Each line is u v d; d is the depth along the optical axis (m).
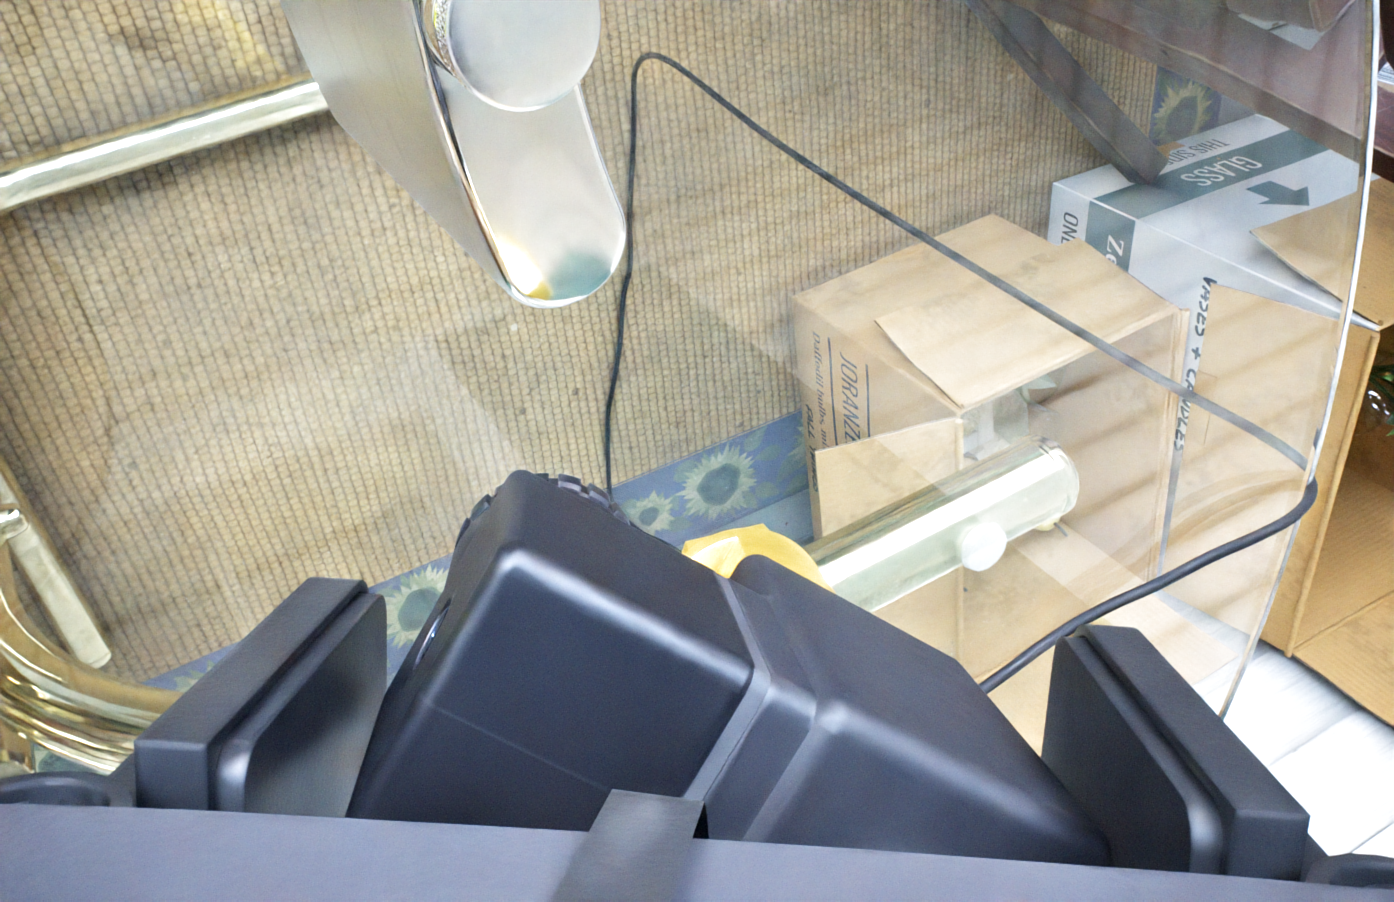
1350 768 1.253
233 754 0.088
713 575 0.119
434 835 0.052
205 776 0.086
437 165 0.184
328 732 0.106
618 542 0.110
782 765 0.098
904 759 0.098
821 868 0.051
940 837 0.099
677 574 0.111
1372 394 1.523
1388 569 1.434
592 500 0.135
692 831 0.052
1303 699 1.332
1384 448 1.534
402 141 0.199
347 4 0.190
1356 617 1.380
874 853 0.053
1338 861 0.083
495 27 0.157
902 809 0.099
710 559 0.170
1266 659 1.371
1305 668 1.361
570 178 0.186
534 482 0.114
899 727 0.099
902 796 0.098
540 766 0.095
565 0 0.160
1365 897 0.051
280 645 0.103
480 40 0.157
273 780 0.093
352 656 0.112
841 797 0.098
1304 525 1.258
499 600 0.092
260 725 0.091
